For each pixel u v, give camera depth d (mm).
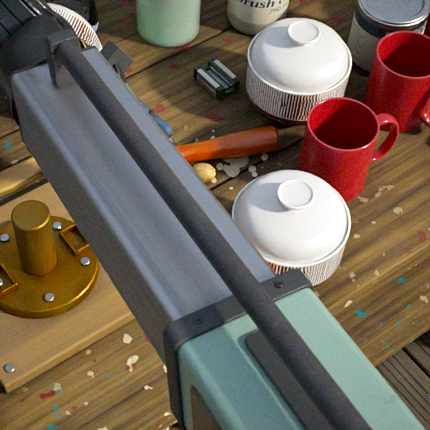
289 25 1114
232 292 505
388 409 479
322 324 517
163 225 580
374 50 1202
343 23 1301
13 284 981
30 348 966
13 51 719
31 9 762
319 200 984
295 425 474
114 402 955
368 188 1133
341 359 501
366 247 1083
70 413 946
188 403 536
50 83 678
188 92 1211
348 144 1139
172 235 574
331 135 1135
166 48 1255
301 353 468
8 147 1143
